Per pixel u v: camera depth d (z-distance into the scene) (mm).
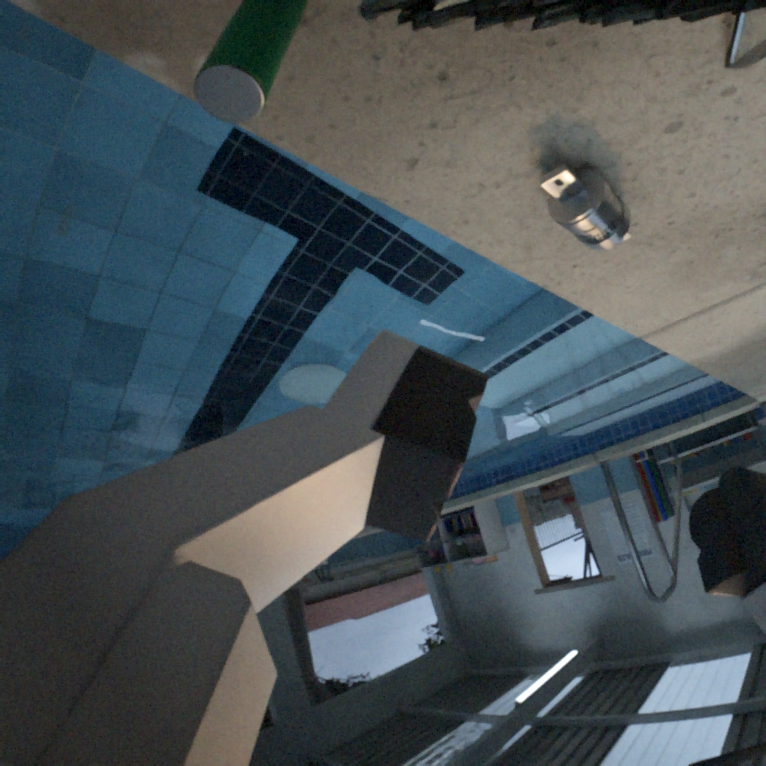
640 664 4259
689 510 4630
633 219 229
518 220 194
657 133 171
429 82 110
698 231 265
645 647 4453
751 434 4446
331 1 72
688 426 1772
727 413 1733
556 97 136
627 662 4309
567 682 3704
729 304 421
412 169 139
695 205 236
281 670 2801
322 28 77
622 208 189
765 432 4589
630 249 259
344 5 75
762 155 209
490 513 5282
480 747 2410
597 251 248
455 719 3450
